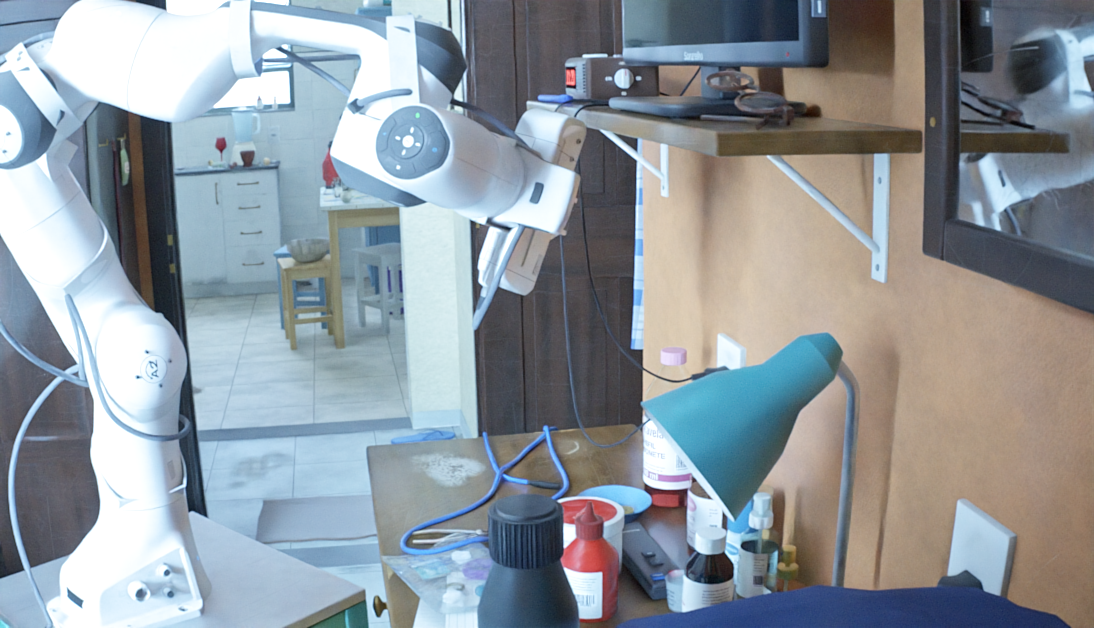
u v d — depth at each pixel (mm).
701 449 826
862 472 999
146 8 1031
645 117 1044
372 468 1578
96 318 1214
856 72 961
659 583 1149
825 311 1070
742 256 1291
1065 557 673
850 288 1010
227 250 7080
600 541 1107
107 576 1210
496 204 1049
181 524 1284
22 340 2332
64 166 1151
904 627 596
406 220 4267
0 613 1243
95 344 1172
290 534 3395
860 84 955
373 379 5154
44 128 1018
